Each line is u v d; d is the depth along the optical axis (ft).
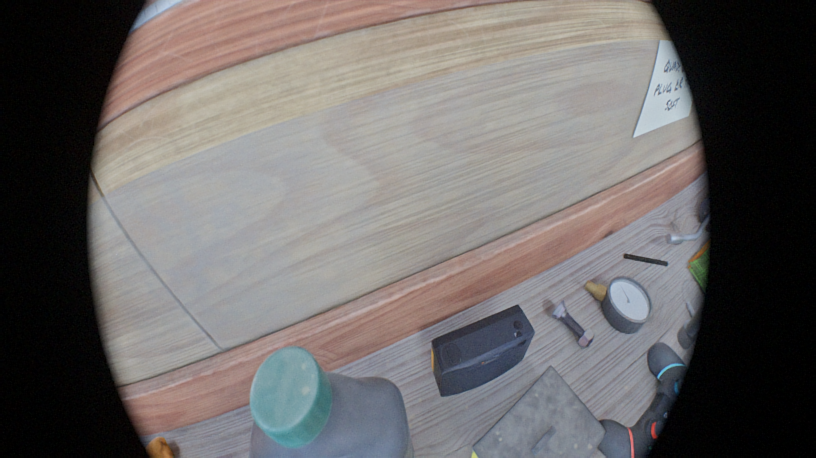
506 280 1.298
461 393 1.091
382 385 0.618
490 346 0.980
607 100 0.989
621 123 1.097
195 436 1.043
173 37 0.449
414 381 1.141
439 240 1.079
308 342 1.018
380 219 0.913
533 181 1.088
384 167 0.809
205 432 1.055
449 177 0.920
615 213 1.368
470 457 0.946
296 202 0.770
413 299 1.106
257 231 0.773
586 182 1.235
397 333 1.206
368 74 0.652
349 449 0.497
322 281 0.974
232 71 0.545
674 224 1.487
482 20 0.671
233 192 0.686
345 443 0.495
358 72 0.642
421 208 0.952
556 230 1.219
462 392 1.093
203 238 0.721
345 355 1.156
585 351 1.126
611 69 0.909
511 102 0.841
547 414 0.857
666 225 1.491
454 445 0.977
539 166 1.052
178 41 0.456
